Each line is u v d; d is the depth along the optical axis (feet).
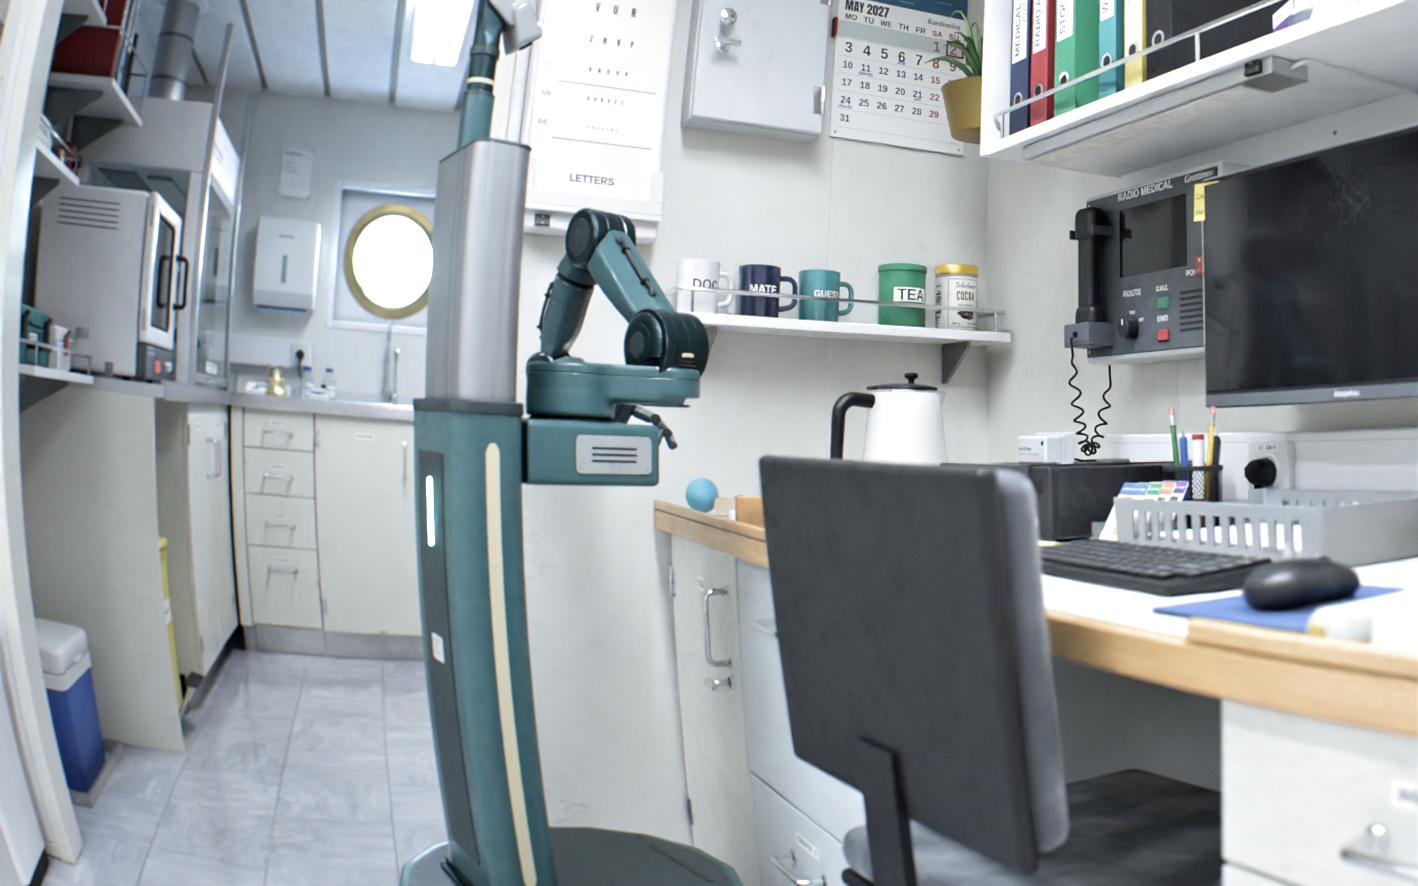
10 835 2.123
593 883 4.126
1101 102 5.278
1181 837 3.459
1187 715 4.854
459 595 3.698
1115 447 6.254
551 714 5.480
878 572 2.849
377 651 10.449
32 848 2.423
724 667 5.263
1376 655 2.046
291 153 11.709
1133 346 5.892
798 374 6.814
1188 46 5.095
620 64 6.052
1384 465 4.803
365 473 10.577
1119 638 2.641
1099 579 3.435
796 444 6.745
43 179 5.130
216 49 9.732
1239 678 2.319
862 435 7.039
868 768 2.902
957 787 2.611
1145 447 6.053
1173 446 5.148
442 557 3.790
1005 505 2.567
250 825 4.879
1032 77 5.907
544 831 3.744
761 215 6.775
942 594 2.626
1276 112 5.335
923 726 2.714
